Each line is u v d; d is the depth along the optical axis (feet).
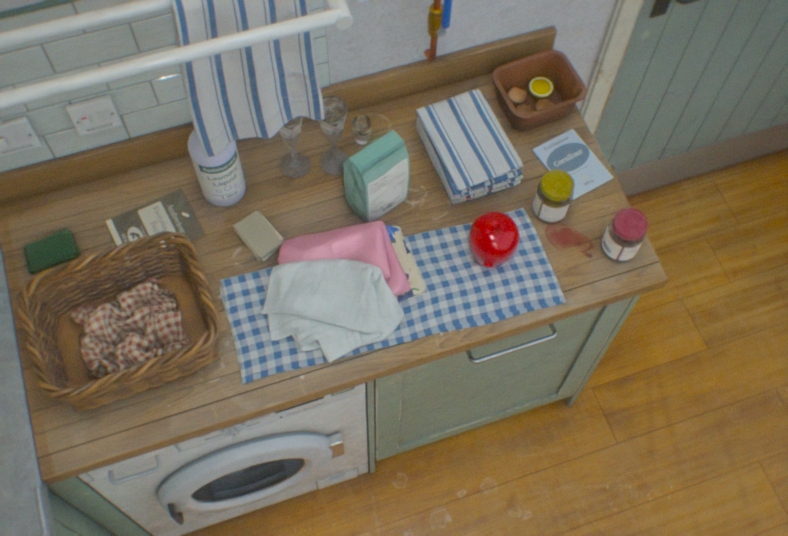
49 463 5.330
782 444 8.483
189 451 6.028
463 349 5.787
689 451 8.439
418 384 6.522
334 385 5.580
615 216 5.757
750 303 9.147
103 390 5.203
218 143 5.165
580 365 7.463
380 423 6.972
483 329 5.765
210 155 5.241
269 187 6.225
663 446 8.457
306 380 5.590
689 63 7.696
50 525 5.209
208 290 5.378
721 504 8.219
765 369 8.824
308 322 5.655
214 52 4.104
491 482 8.278
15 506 5.213
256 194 6.197
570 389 8.059
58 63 5.227
